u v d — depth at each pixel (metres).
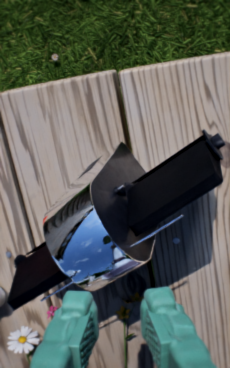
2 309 0.577
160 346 0.193
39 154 0.487
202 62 0.421
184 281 0.509
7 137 0.488
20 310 0.571
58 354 0.189
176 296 0.519
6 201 0.516
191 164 0.328
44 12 1.122
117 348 0.563
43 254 0.393
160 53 1.106
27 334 0.570
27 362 0.604
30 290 0.363
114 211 0.335
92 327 0.221
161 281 0.515
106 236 0.304
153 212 0.317
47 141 0.480
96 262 0.313
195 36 1.075
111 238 0.303
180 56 1.099
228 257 0.488
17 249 0.537
